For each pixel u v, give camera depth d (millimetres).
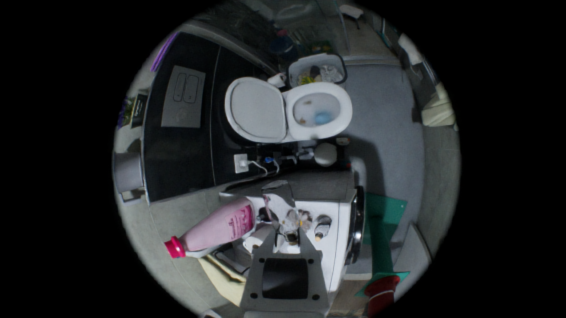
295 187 632
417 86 613
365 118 1018
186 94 361
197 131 439
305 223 391
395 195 941
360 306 1024
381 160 992
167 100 292
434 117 384
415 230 686
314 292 72
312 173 1011
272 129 779
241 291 303
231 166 600
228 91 532
